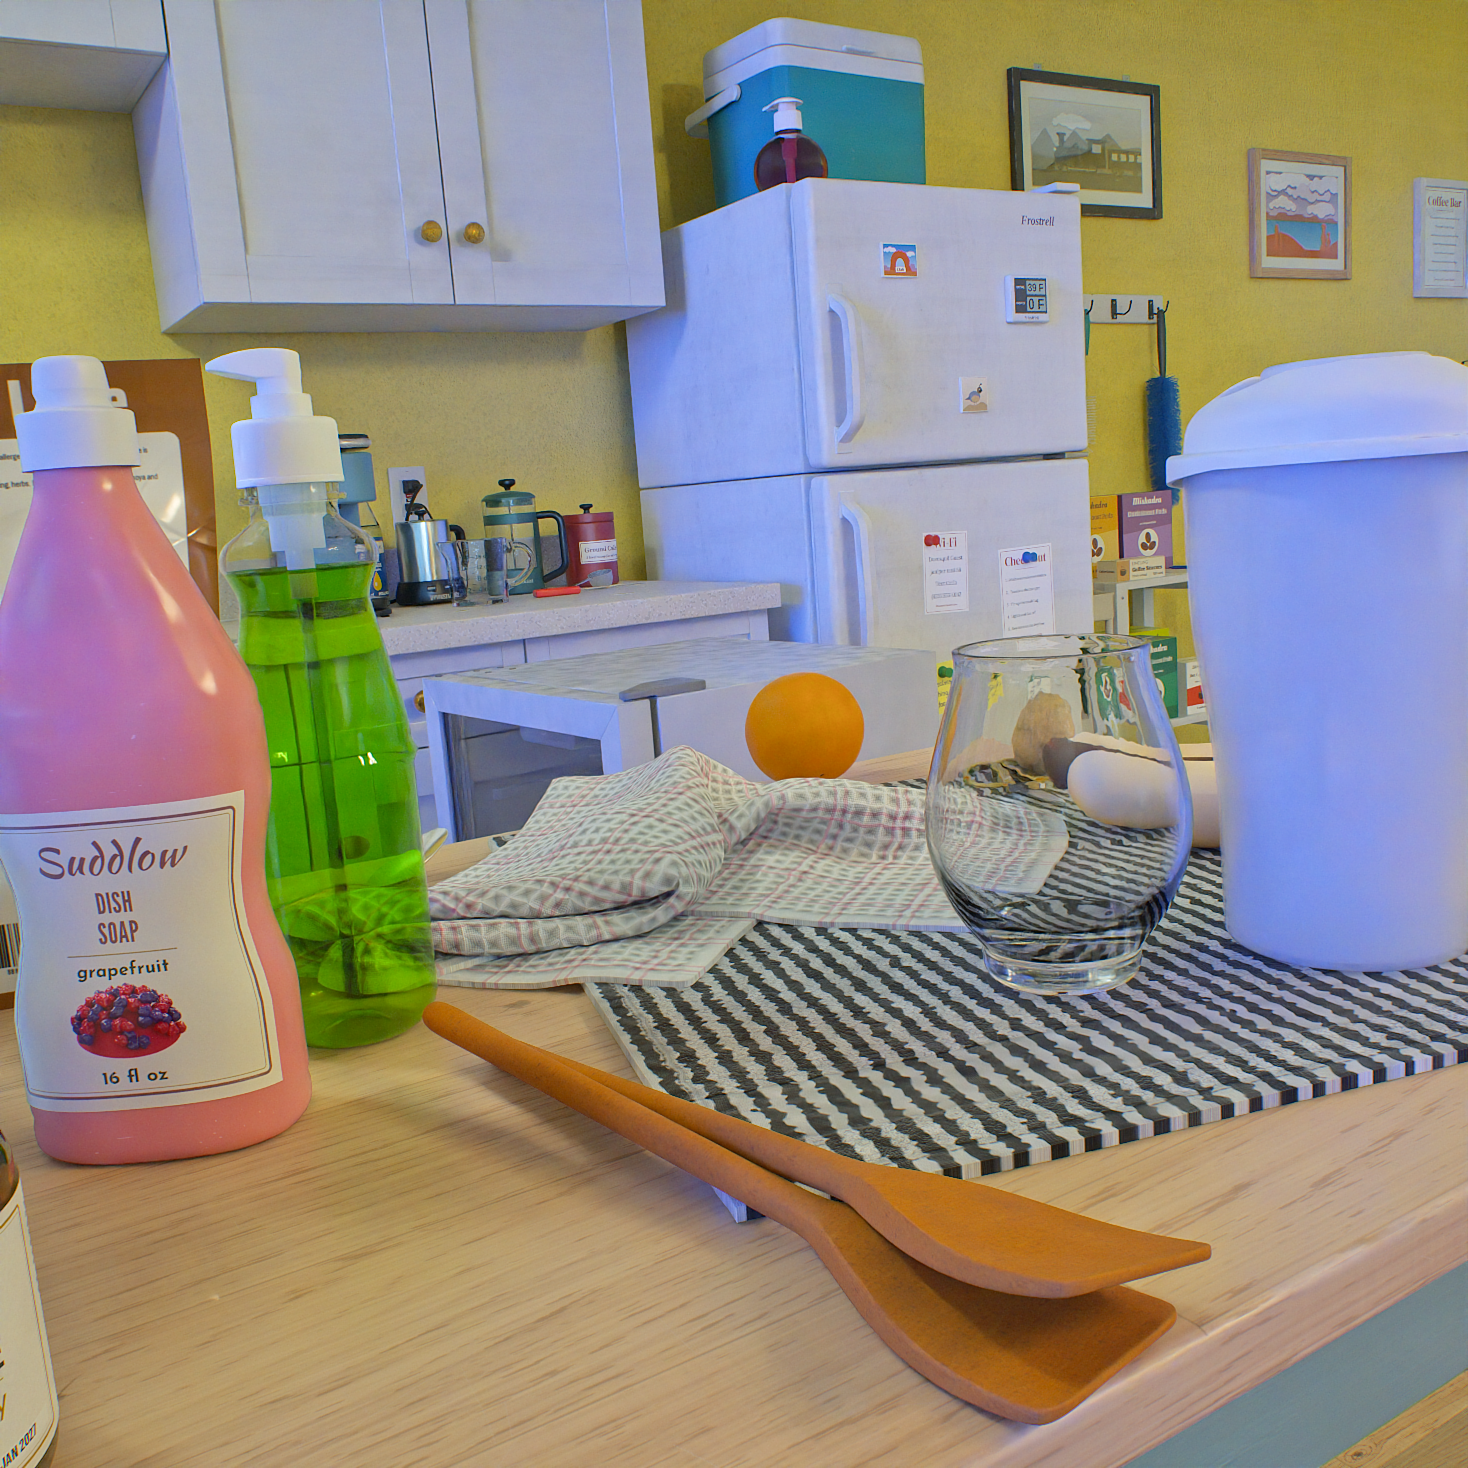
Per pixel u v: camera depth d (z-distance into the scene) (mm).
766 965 517
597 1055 456
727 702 1517
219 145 2098
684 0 2834
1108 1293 293
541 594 2441
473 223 2286
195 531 574
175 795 384
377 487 2600
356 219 2223
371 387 2576
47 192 2268
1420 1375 378
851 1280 300
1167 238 3628
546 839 671
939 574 2447
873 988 484
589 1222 350
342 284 2214
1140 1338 275
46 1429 264
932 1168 355
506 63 2328
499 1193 368
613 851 580
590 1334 302
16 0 1941
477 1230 350
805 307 2276
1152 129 3536
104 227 2317
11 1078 475
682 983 499
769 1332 298
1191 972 478
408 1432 274
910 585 2416
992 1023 447
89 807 381
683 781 642
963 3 3205
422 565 2462
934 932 540
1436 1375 383
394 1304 319
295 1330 312
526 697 1593
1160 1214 333
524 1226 350
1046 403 2541
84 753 379
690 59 2854
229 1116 400
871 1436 263
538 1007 504
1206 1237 322
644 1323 305
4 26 1937
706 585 2434
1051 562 2586
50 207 2272
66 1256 352
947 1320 286
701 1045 445
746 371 2446
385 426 2597
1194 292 3700
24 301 2266
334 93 2186
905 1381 278
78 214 2295
